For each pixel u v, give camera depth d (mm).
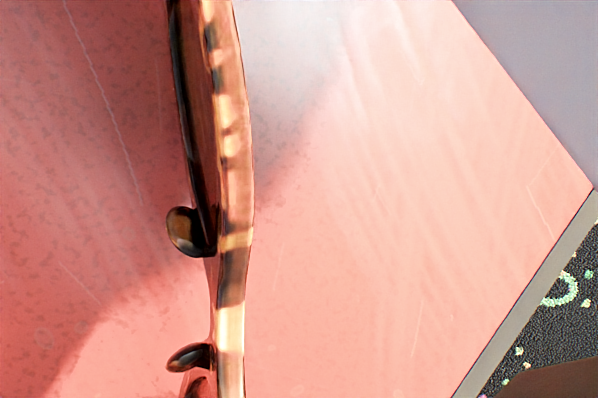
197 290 226
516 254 241
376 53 223
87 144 214
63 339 222
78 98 212
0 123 209
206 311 228
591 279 1103
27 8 205
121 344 225
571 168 240
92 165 215
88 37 209
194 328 228
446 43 226
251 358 233
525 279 243
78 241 218
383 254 234
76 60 210
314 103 223
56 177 214
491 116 232
